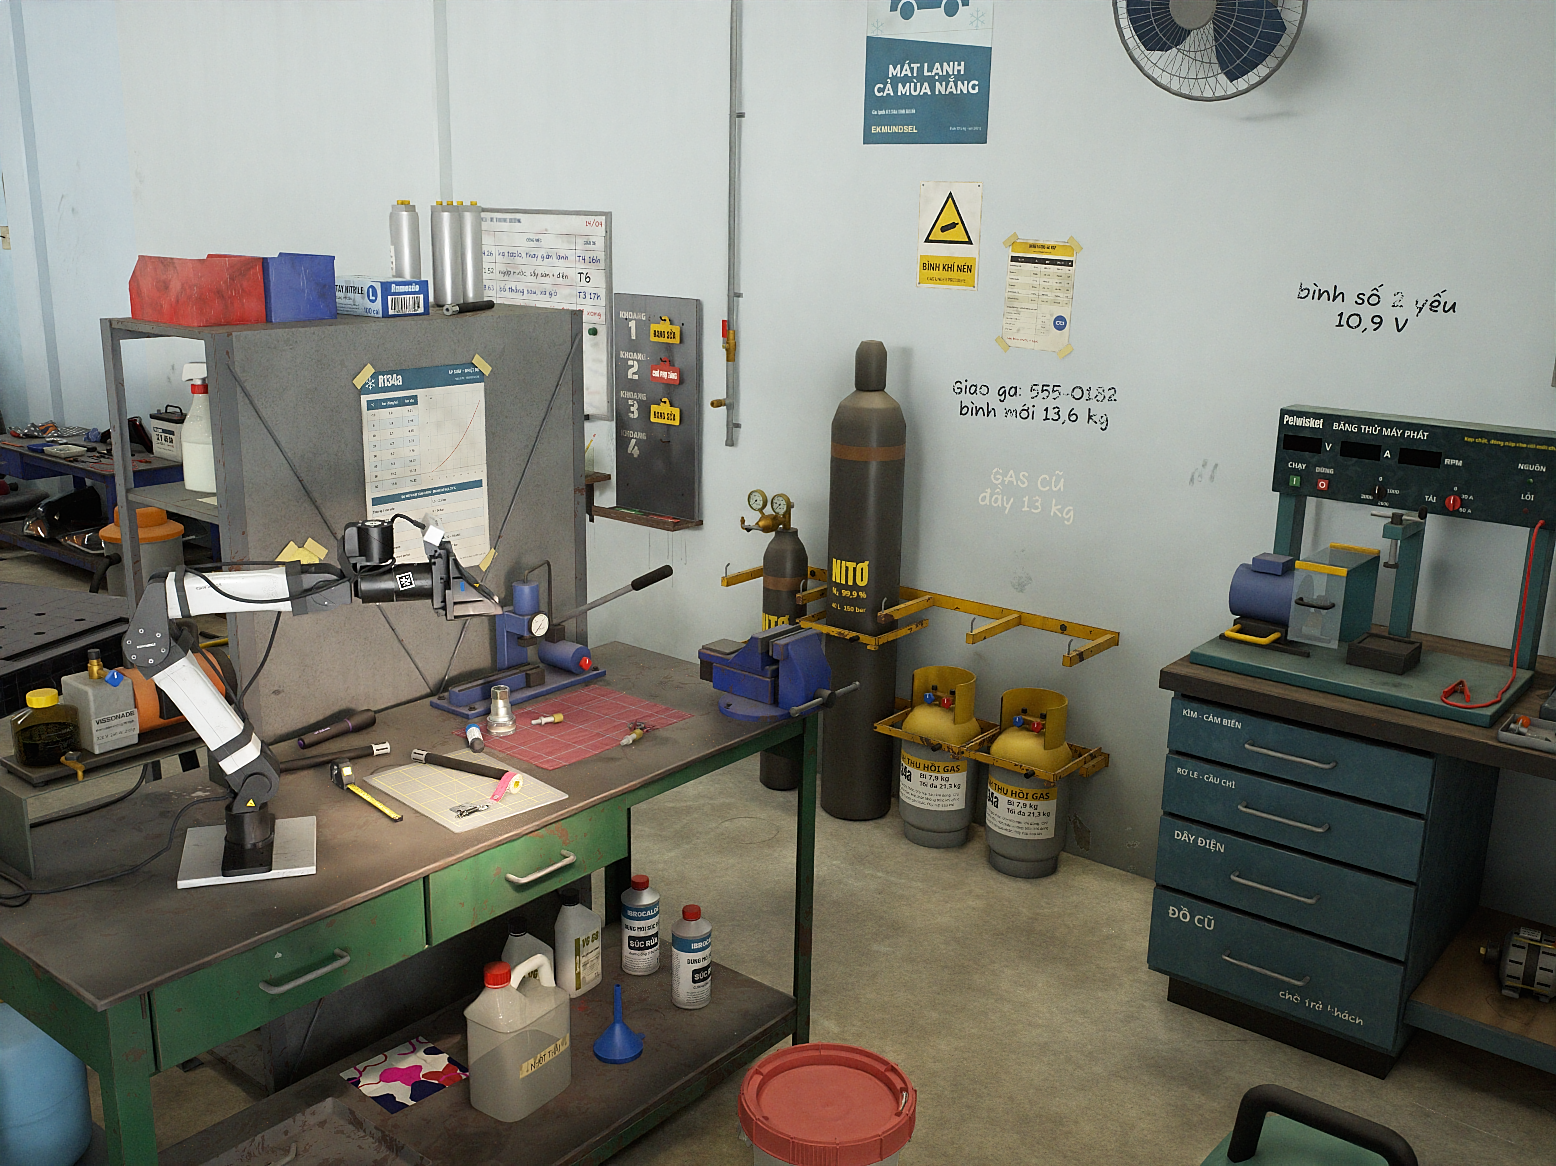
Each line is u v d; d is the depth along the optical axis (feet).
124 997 6.028
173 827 7.147
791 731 9.548
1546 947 10.093
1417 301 11.145
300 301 9.089
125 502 9.255
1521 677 10.193
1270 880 10.460
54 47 23.146
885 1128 8.391
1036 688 13.674
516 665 9.846
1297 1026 10.834
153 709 7.383
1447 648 11.174
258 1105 8.979
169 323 8.769
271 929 6.571
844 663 14.277
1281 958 10.520
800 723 9.612
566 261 16.772
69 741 7.096
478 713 9.273
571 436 10.538
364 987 9.932
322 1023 9.705
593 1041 9.740
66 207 23.858
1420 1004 10.108
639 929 10.479
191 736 7.571
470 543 9.943
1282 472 11.270
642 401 16.323
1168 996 11.476
